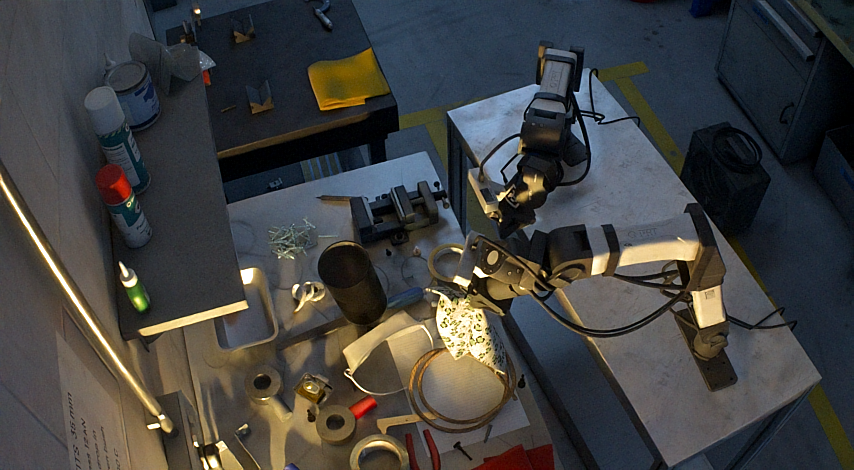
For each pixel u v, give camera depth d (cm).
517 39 354.1
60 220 96.4
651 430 152.1
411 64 345.8
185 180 130.4
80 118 120.9
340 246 157.7
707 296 139.6
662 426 152.4
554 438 228.3
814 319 263.7
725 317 146.6
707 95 331.1
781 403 153.4
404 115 327.2
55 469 68.9
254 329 170.9
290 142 207.8
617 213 183.9
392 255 181.3
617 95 331.4
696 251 125.5
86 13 141.6
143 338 126.9
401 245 182.9
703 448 149.0
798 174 303.8
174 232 124.0
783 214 291.9
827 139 285.4
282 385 161.1
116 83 131.6
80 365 88.3
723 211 275.2
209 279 118.5
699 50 349.0
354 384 162.8
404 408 159.3
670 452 149.0
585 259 123.9
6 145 79.7
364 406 156.8
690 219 126.2
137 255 121.6
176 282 118.4
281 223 187.7
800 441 236.7
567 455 224.9
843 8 253.0
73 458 75.1
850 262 277.3
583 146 195.1
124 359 100.2
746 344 162.1
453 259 180.2
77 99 121.2
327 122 206.7
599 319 167.6
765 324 164.7
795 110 282.7
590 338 165.4
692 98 330.0
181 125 138.2
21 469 60.4
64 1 122.9
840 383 247.8
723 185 295.2
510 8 367.9
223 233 123.6
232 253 121.2
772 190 299.1
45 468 66.3
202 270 119.6
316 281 176.3
